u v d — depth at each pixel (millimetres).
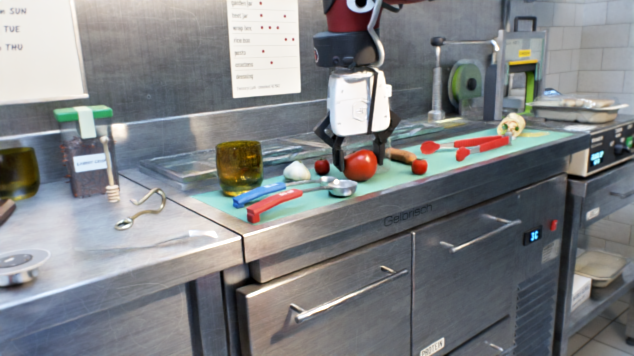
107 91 1043
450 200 993
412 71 1619
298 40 1317
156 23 1081
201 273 620
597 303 1585
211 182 913
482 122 1424
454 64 1748
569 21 2211
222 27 1179
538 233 1239
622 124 1403
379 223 873
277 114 1297
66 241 657
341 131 826
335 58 776
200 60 1159
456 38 1730
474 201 1047
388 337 927
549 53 2151
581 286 1564
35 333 539
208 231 660
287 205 769
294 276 761
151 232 677
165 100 1123
